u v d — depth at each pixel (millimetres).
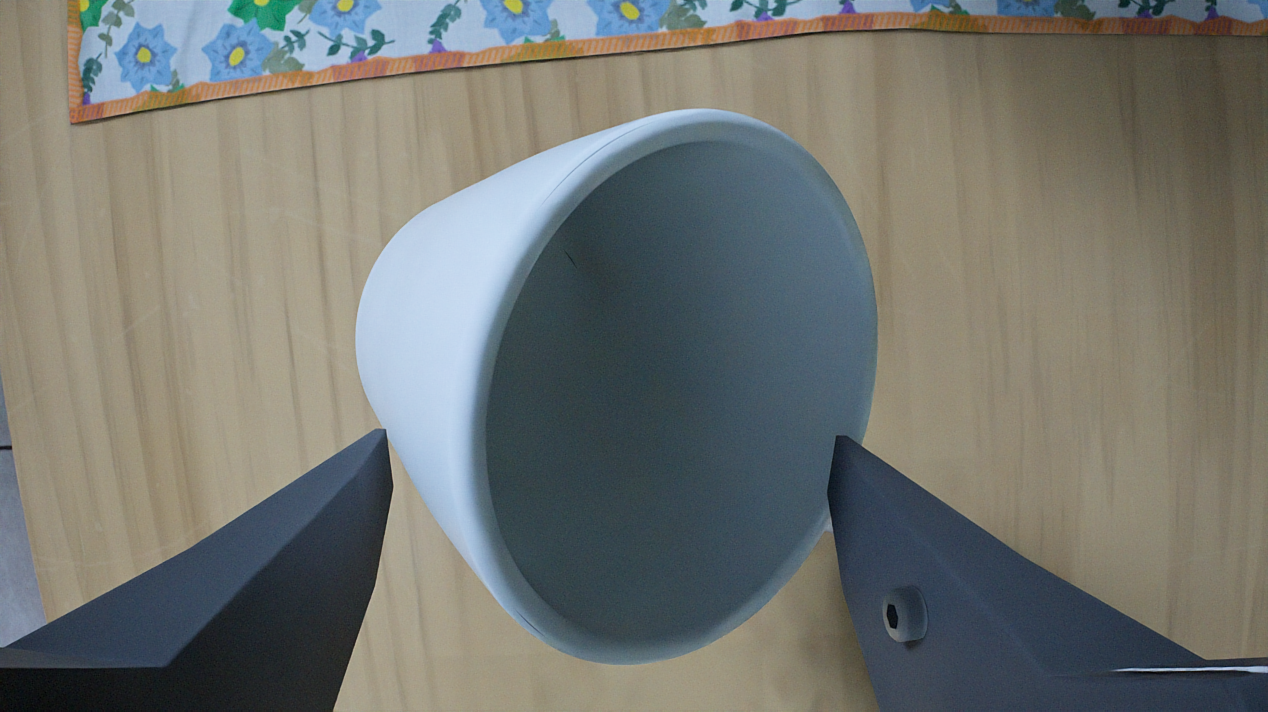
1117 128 209
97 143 215
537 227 91
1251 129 208
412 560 221
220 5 211
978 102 210
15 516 901
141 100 213
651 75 211
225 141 214
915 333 214
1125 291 212
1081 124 209
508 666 223
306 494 102
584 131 212
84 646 70
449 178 214
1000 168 211
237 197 215
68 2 211
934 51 209
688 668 222
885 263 213
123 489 222
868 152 211
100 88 213
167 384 219
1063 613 80
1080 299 213
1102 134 209
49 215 217
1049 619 80
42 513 223
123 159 215
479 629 223
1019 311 213
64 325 219
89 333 219
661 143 100
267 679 87
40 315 219
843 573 118
